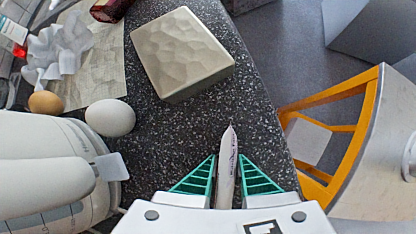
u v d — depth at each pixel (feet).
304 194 0.707
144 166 0.458
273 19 4.288
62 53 0.630
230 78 0.539
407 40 1.868
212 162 0.357
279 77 3.652
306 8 4.343
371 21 2.128
